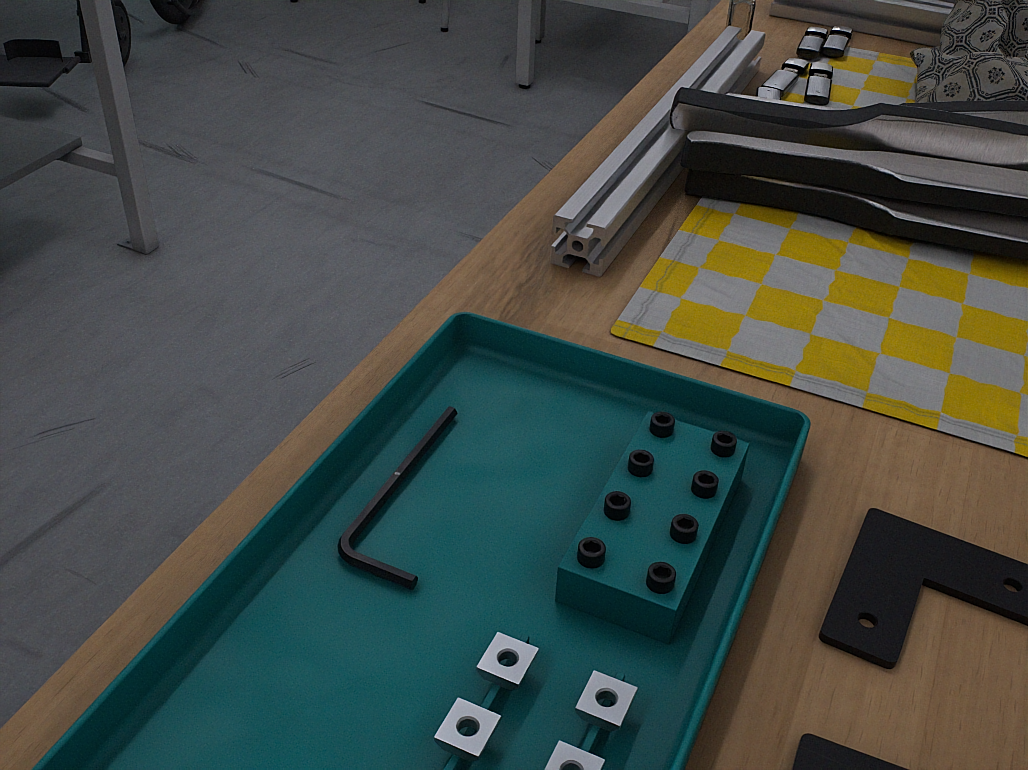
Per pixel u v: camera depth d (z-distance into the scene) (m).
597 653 0.355
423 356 0.459
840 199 0.595
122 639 0.356
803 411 0.468
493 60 3.091
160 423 1.743
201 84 2.880
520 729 0.331
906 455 0.447
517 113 2.792
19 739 0.323
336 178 2.460
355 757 0.321
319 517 0.401
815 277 0.557
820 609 0.378
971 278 0.563
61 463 1.657
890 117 0.603
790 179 0.598
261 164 2.505
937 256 0.580
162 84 2.873
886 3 0.853
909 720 0.341
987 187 0.569
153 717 0.329
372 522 0.400
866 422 0.464
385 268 2.152
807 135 0.618
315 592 0.372
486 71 3.021
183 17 3.231
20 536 1.529
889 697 0.348
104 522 1.559
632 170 0.586
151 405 1.779
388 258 2.183
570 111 2.815
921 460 0.445
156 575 0.379
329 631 0.359
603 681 0.332
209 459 1.678
